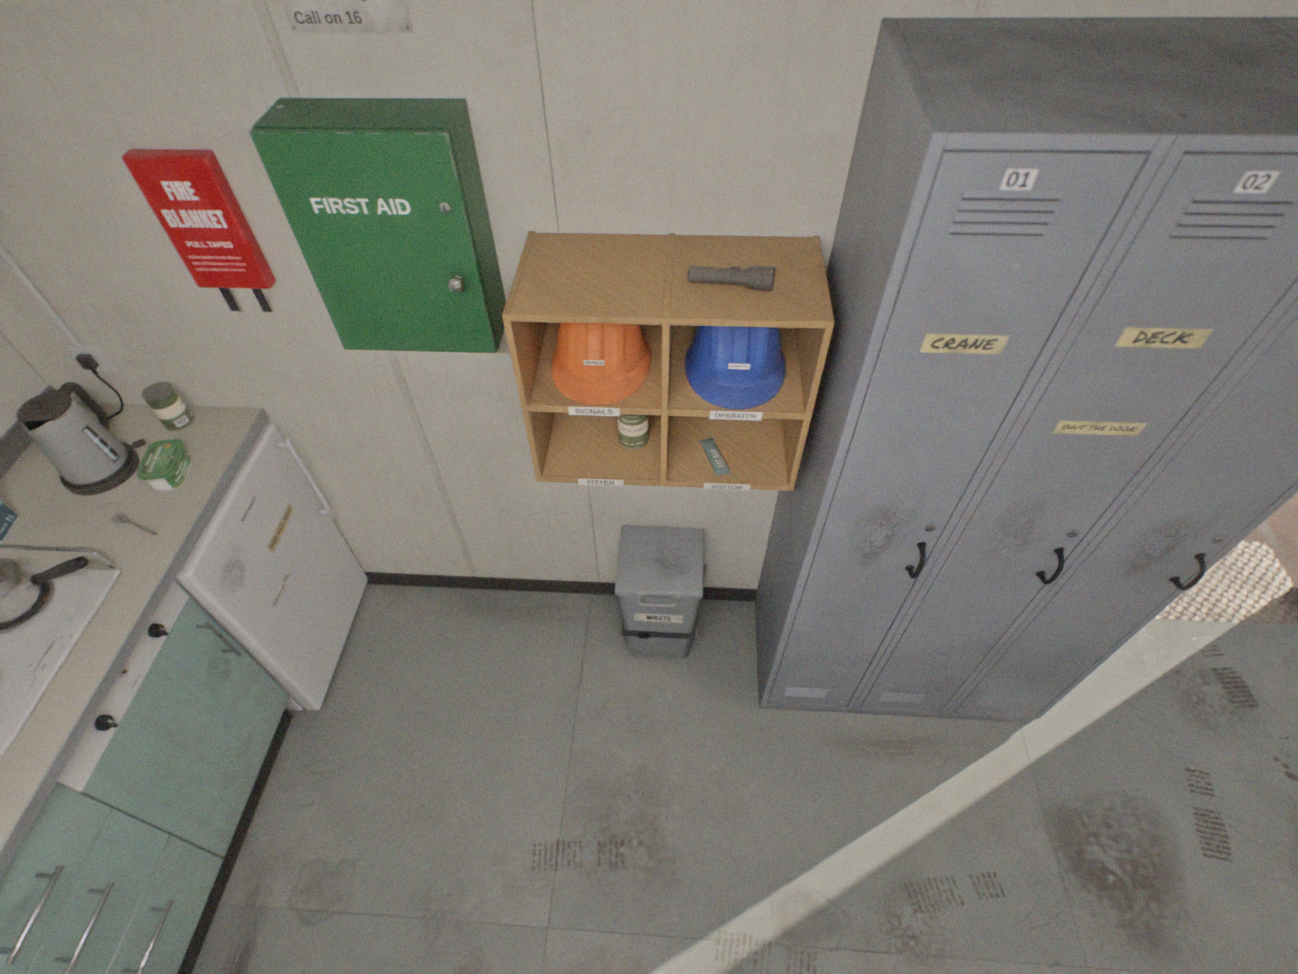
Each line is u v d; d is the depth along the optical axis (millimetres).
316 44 1211
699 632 2482
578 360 1438
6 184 1456
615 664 2411
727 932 1904
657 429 1729
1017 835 2041
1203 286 997
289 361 1792
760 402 1439
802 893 1959
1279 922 1891
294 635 2107
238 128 1333
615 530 2278
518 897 1968
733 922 1918
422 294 1434
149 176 1381
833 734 2241
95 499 1732
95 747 1444
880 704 2194
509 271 1541
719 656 2422
